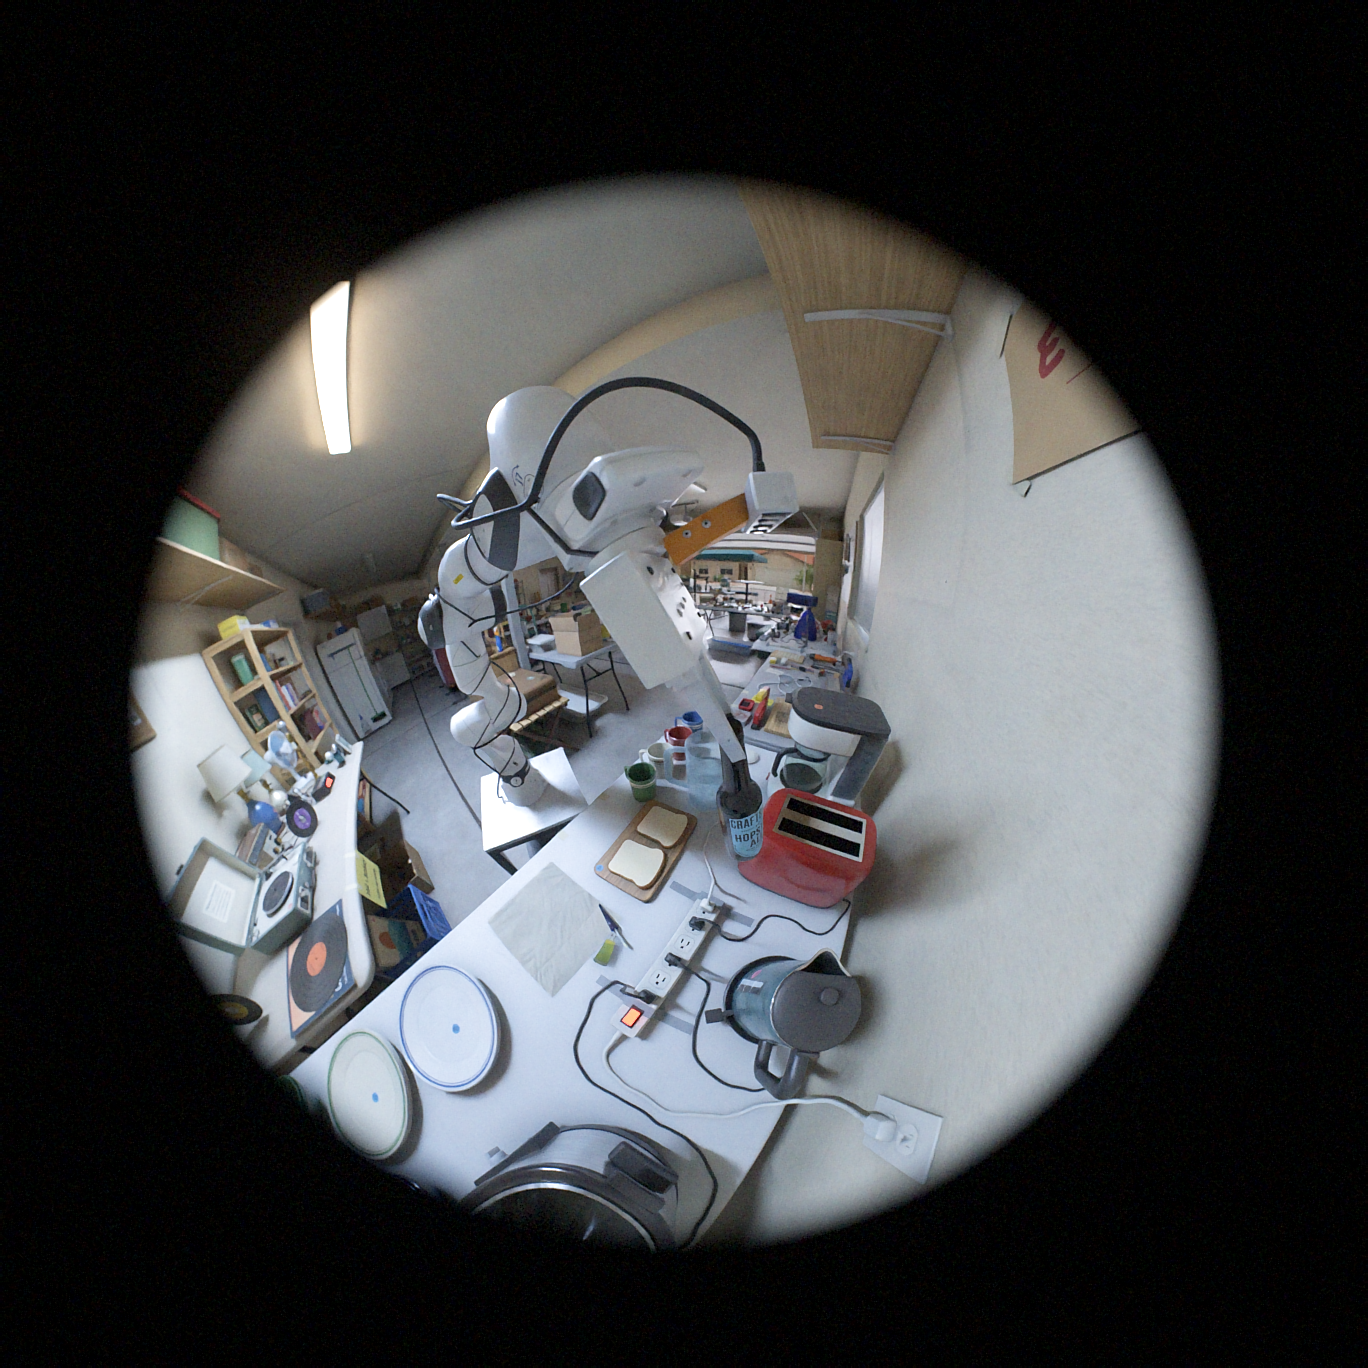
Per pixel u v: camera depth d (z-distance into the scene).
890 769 0.581
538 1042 0.156
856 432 0.486
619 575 0.124
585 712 2.276
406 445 0.489
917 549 0.485
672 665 0.148
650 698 2.805
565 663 1.839
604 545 0.138
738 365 0.526
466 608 0.377
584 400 0.065
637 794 0.682
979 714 0.230
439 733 2.255
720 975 0.303
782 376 0.552
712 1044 0.183
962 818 0.214
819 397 0.360
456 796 1.497
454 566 0.251
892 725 0.652
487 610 0.423
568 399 0.082
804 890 0.383
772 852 0.389
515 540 0.155
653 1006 0.237
